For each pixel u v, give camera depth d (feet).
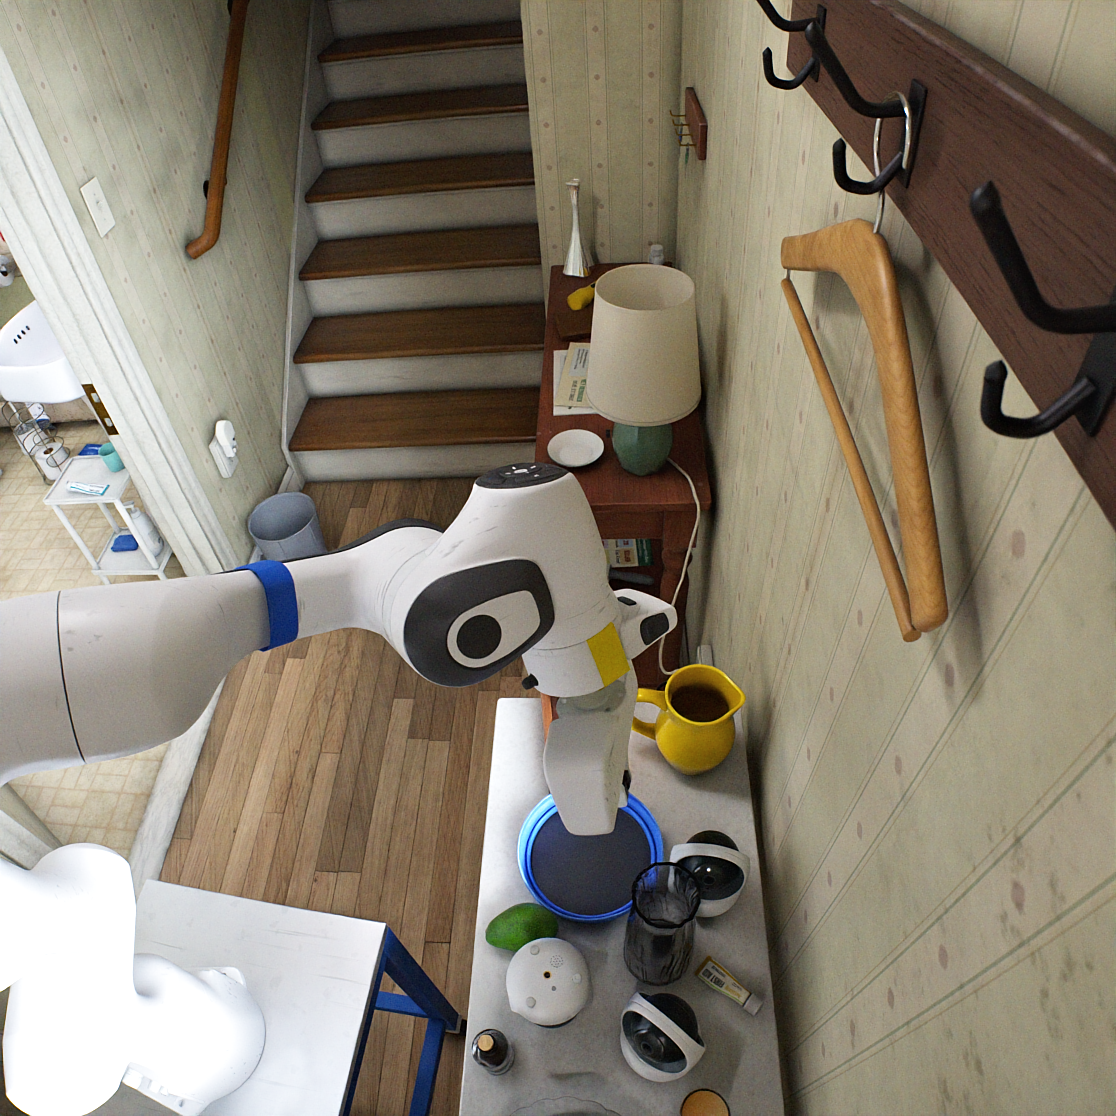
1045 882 1.037
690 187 5.360
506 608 1.746
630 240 6.660
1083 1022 0.913
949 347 1.368
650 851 3.091
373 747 6.495
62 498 6.894
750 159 3.147
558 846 3.133
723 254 4.029
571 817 1.941
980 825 1.257
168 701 1.446
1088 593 0.954
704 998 2.689
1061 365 0.910
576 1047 2.605
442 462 8.649
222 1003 2.781
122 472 7.086
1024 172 0.957
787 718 2.801
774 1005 2.883
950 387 1.374
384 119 8.807
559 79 5.678
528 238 8.793
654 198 6.365
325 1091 2.813
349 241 9.154
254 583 1.839
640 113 5.844
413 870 5.730
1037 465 1.079
